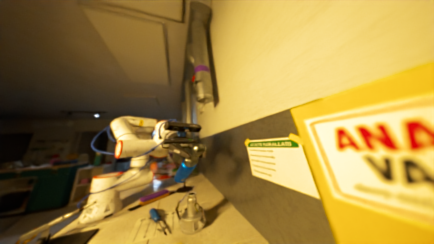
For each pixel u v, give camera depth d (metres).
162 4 0.946
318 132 0.126
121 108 3.312
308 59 0.255
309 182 0.236
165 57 1.506
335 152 0.113
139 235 0.405
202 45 0.820
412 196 0.076
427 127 0.072
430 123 0.071
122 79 1.962
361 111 0.097
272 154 0.326
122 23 1.068
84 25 1.093
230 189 0.579
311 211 0.234
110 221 0.497
